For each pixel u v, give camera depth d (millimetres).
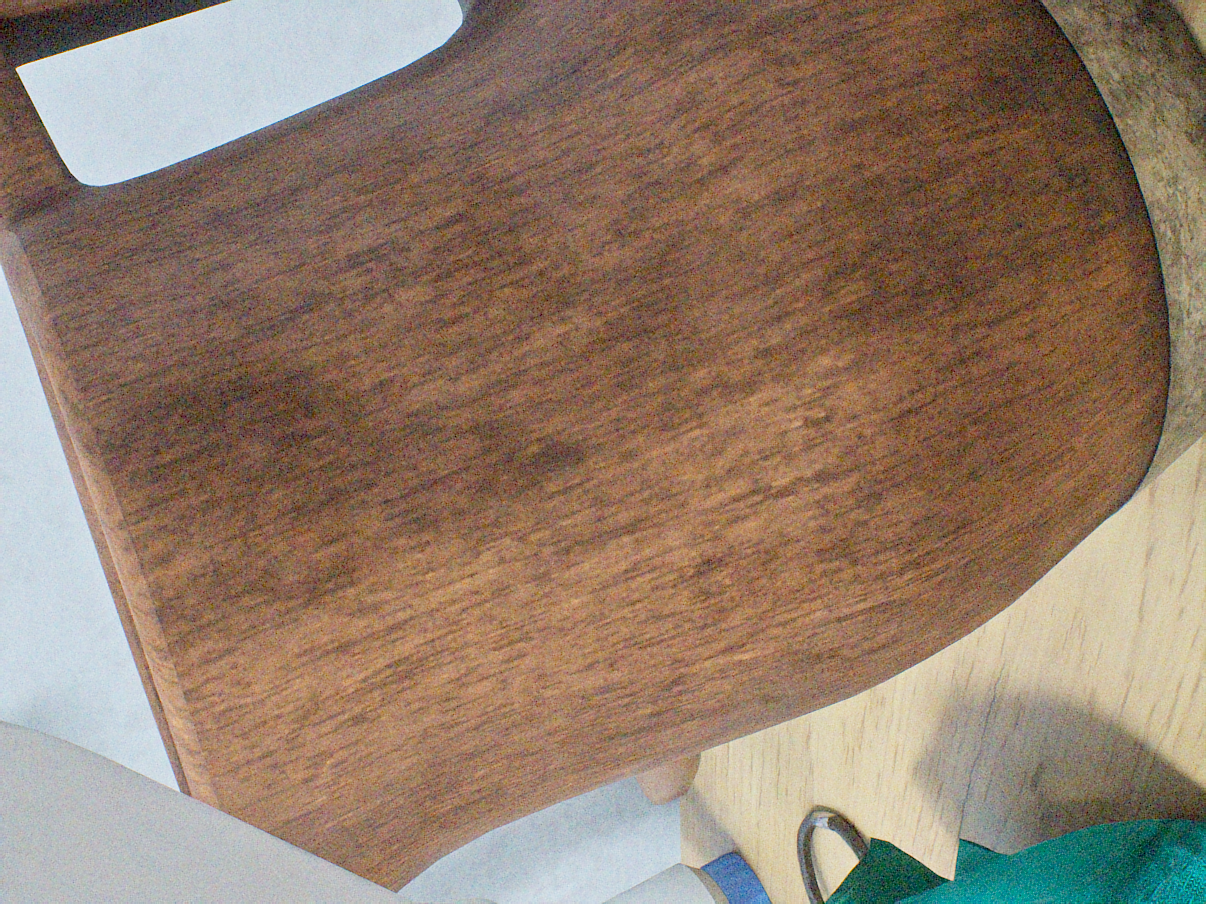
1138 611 349
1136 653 356
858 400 239
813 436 239
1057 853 354
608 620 240
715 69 243
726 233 237
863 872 442
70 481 457
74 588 483
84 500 311
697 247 236
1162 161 261
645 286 235
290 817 236
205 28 391
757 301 236
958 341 242
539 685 242
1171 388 272
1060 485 262
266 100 411
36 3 275
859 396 239
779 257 236
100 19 287
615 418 233
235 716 225
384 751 237
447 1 418
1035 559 272
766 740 581
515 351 232
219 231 241
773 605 248
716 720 264
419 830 253
